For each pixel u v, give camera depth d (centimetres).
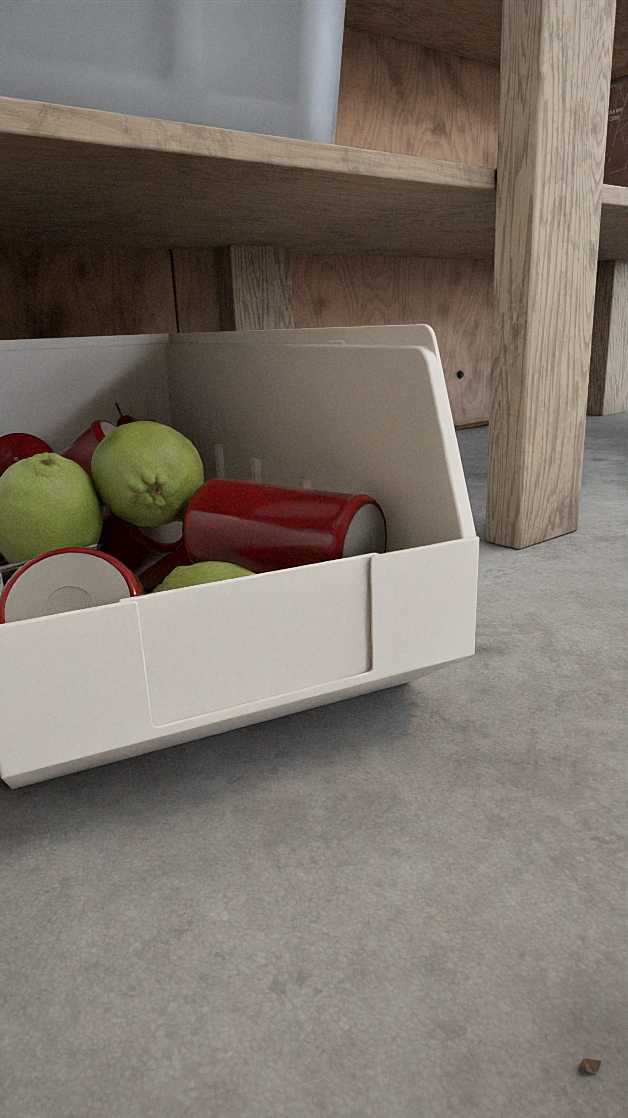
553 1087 18.8
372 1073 19.4
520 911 24.4
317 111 51.9
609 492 81.5
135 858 27.6
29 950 23.7
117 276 86.4
